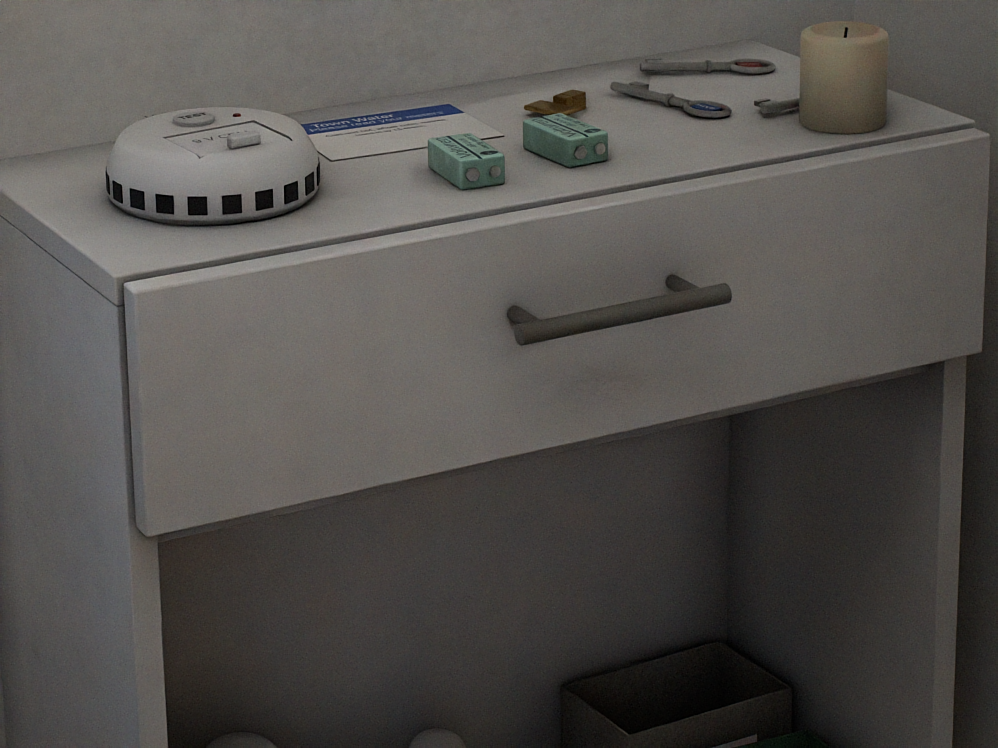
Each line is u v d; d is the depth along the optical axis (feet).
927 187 4.998
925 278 5.047
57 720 5.040
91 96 5.118
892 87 5.733
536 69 5.514
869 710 5.588
